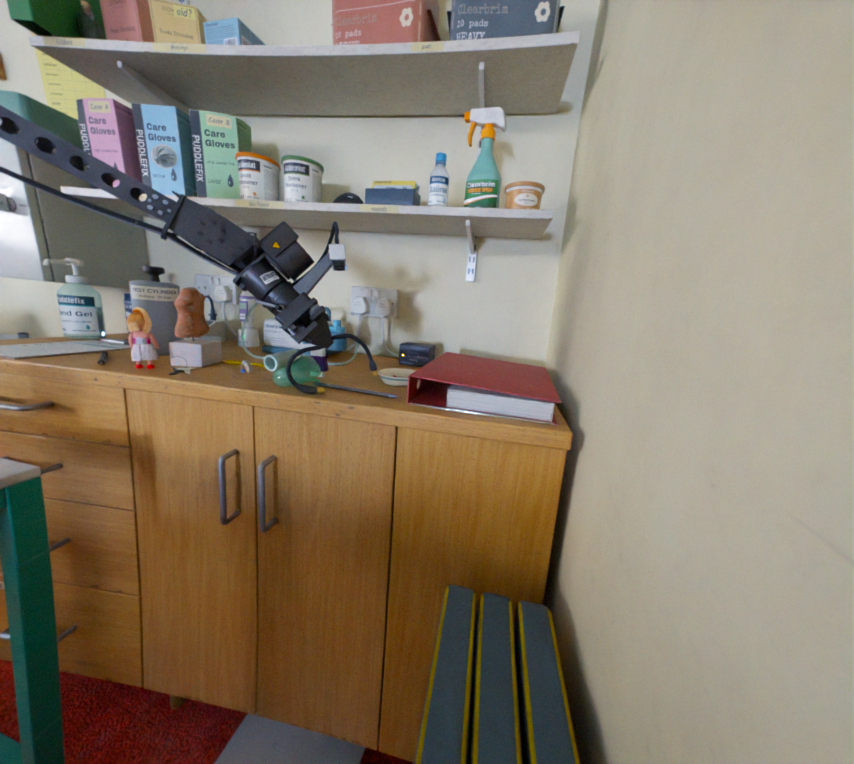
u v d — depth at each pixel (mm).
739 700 196
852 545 146
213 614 722
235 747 789
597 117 676
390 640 655
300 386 582
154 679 781
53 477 729
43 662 573
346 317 1066
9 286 1269
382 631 653
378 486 599
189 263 1131
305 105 919
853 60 175
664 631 265
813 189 182
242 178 842
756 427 196
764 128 222
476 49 676
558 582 578
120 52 811
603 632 376
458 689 378
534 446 538
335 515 626
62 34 835
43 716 588
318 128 981
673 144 339
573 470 559
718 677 211
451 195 948
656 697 272
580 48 840
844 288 160
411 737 684
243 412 623
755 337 204
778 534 177
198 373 675
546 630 453
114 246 1060
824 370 163
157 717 856
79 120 908
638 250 389
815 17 202
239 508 663
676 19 380
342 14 754
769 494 184
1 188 891
